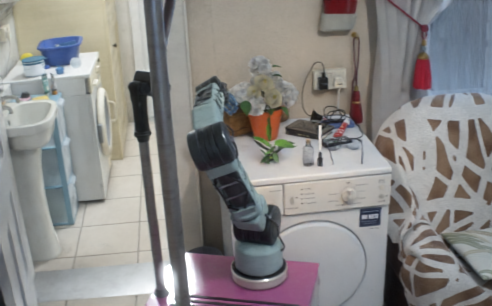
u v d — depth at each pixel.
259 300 2.093
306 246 2.464
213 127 1.738
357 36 2.846
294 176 2.358
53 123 3.405
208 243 3.215
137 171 4.668
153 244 2.066
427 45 2.812
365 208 2.455
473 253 2.483
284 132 2.766
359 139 2.534
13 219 2.896
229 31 2.836
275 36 2.867
